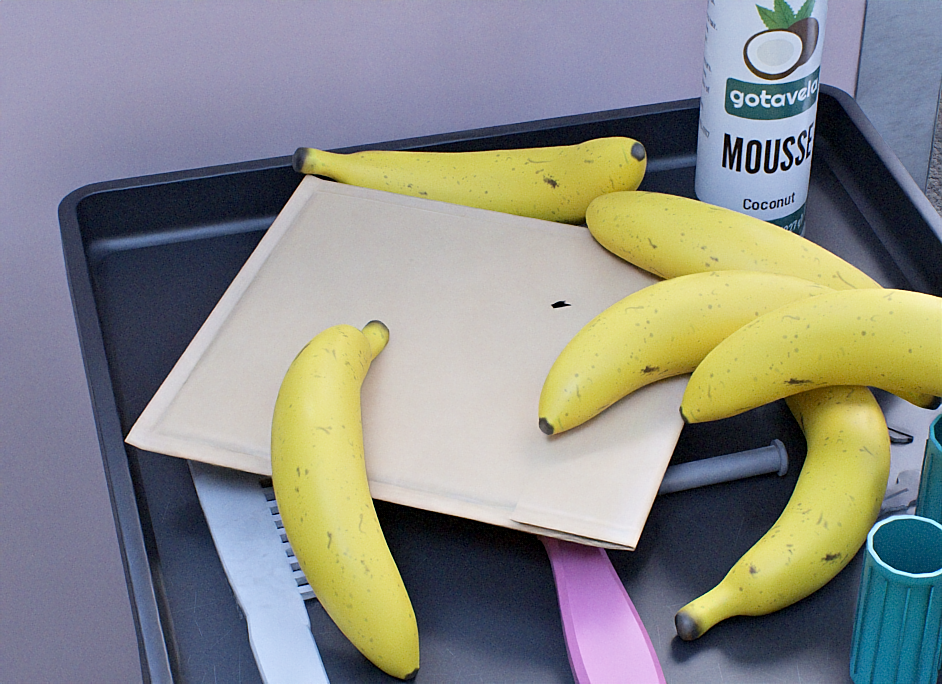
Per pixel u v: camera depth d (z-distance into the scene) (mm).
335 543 806
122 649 1255
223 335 926
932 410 942
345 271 960
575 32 1107
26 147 1046
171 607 851
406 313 936
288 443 826
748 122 981
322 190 1014
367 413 885
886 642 796
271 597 849
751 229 924
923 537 800
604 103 1139
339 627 818
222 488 897
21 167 1052
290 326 930
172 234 1040
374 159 1021
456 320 933
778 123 981
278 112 1079
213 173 1029
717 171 1005
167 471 912
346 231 983
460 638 838
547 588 859
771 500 898
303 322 932
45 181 1061
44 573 1204
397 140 1050
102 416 893
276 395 894
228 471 905
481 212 1001
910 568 810
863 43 1168
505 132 1056
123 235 1035
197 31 1039
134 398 949
